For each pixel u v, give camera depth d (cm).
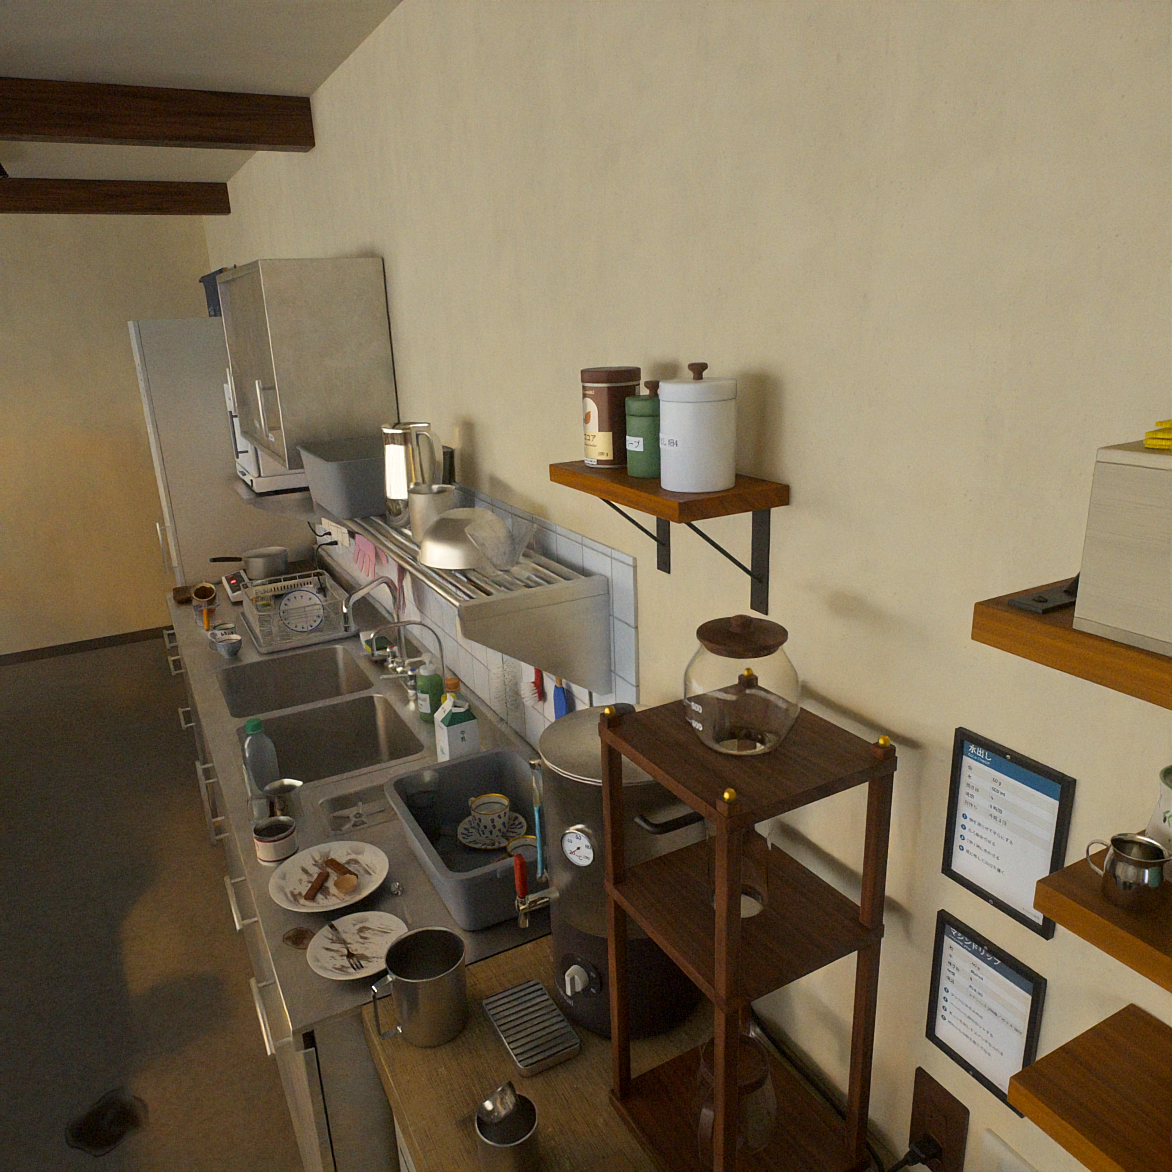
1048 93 68.7
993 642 52.0
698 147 107.1
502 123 152.0
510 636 139.4
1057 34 67.3
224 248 454.2
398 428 180.1
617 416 116.0
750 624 89.5
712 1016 129.6
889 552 91.5
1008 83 71.4
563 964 125.4
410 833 156.3
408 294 211.5
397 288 218.1
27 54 207.8
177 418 331.4
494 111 153.9
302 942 148.2
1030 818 81.5
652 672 139.6
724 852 81.4
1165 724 69.3
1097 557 46.1
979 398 78.9
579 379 143.8
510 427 171.9
